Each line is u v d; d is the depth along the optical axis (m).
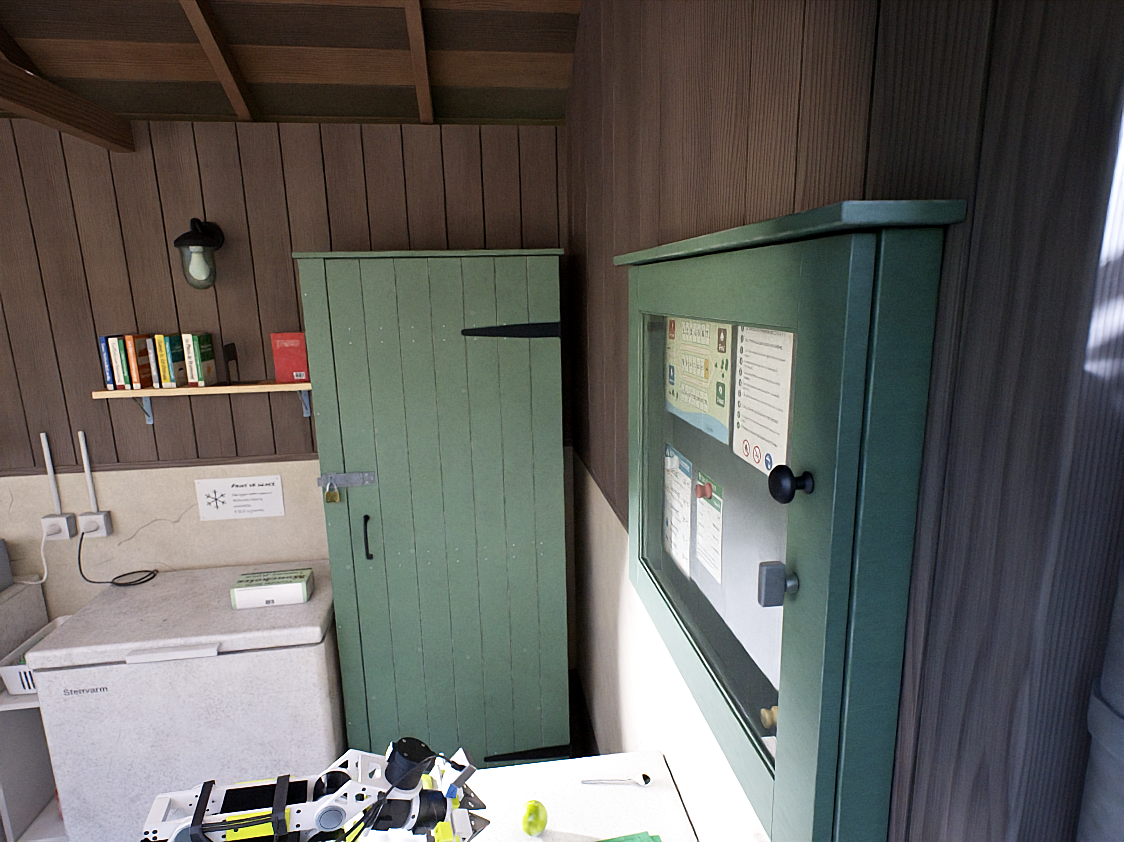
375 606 2.035
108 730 1.897
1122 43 0.352
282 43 2.036
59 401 2.261
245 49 2.047
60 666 1.839
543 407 1.975
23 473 2.293
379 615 2.042
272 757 1.983
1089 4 0.369
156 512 2.382
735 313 0.699
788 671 0.616
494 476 1.999
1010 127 0.424
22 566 2.359
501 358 1.927
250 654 1.906
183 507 2.391
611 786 1.290
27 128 2.084
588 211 1.945
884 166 0.554
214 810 0.973
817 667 0.561
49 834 2.155
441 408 1.934
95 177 2.136
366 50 2.085
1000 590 0.451
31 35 1.948
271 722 1.959
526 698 2.172
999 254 0.438
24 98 1.616
